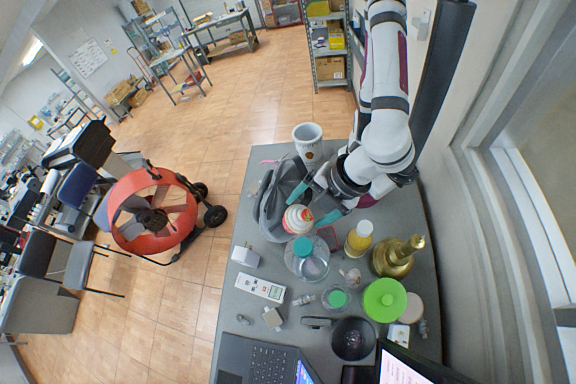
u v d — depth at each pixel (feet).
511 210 0.829
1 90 7.818
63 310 4.052
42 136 13.889
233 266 2.048
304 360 1.155
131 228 3.905
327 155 2.550
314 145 2.218
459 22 0.495
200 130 7.865
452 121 1.391
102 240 6.018
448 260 1.488
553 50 0.415
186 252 4.995
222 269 4.539
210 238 5.070
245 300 1.824
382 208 2.006
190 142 7.590
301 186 1.183
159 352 3.597
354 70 6.060
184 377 3.207
